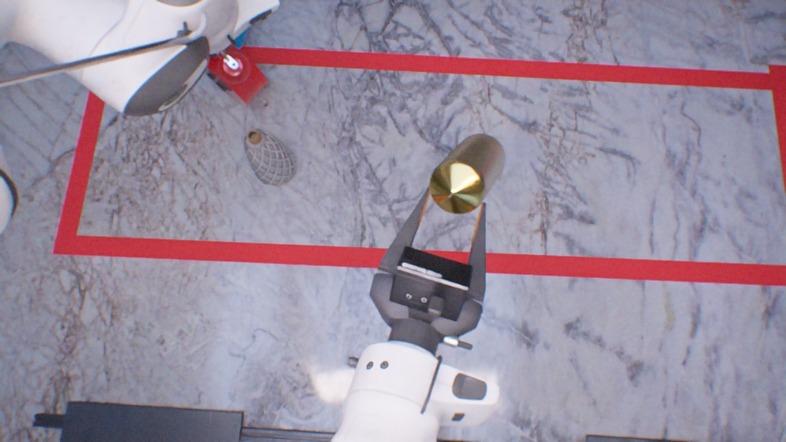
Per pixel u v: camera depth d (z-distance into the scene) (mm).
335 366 943
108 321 977
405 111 1064
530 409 913
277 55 1106
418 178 1027
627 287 960
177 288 988
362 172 1034
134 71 506
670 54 1076
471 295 574
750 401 904
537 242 987
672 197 1000
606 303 954
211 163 1050
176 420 903
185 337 965
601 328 943
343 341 953
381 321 960
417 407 466
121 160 1058
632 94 1056
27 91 1105
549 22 1104
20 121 1088
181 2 480
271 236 1007
